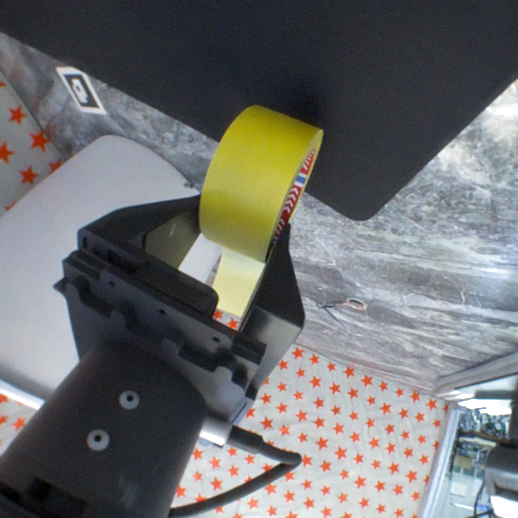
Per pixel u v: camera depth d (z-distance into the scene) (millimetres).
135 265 88
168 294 83
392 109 153
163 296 80
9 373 153
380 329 464
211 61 159
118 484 55
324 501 606
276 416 696
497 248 218
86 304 76
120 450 60
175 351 82
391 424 719
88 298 78
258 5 119
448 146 163
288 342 107
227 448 646
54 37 161
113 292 78
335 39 127
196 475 600
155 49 159
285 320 101
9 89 239
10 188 298
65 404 61
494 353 383
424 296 327
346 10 111
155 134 250
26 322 168
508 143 143
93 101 229
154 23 140
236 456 638
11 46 182
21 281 172
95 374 71
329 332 579
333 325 533
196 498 575
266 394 724
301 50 138
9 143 274
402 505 616
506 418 2796
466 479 9873
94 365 74
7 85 235
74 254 77
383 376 741
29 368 164
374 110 158
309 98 166
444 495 9535
